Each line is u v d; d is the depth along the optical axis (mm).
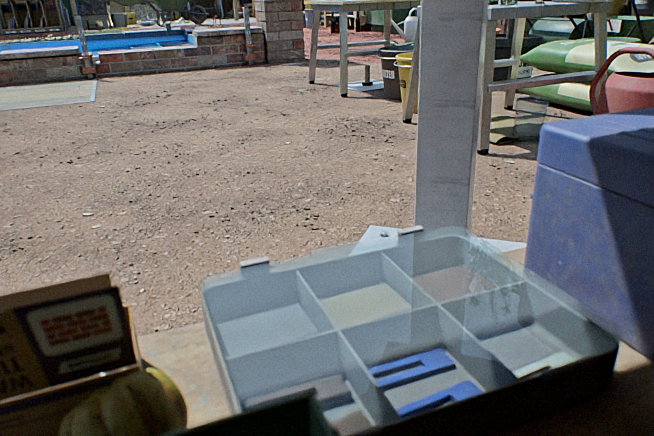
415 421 424
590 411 489
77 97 3414
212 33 4414
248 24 4442
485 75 1866
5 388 422
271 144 2187
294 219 1459
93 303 394
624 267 557
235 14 12368
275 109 2834
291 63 4633
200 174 1856
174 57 4399
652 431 465
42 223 1497
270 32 4549
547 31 3901
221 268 1214
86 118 2805
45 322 388
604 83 1894
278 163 1941
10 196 1719
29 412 443
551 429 471
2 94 3646
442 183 982
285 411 335
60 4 10550
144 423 393
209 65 4521
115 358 449
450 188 980
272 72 4148
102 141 2336
